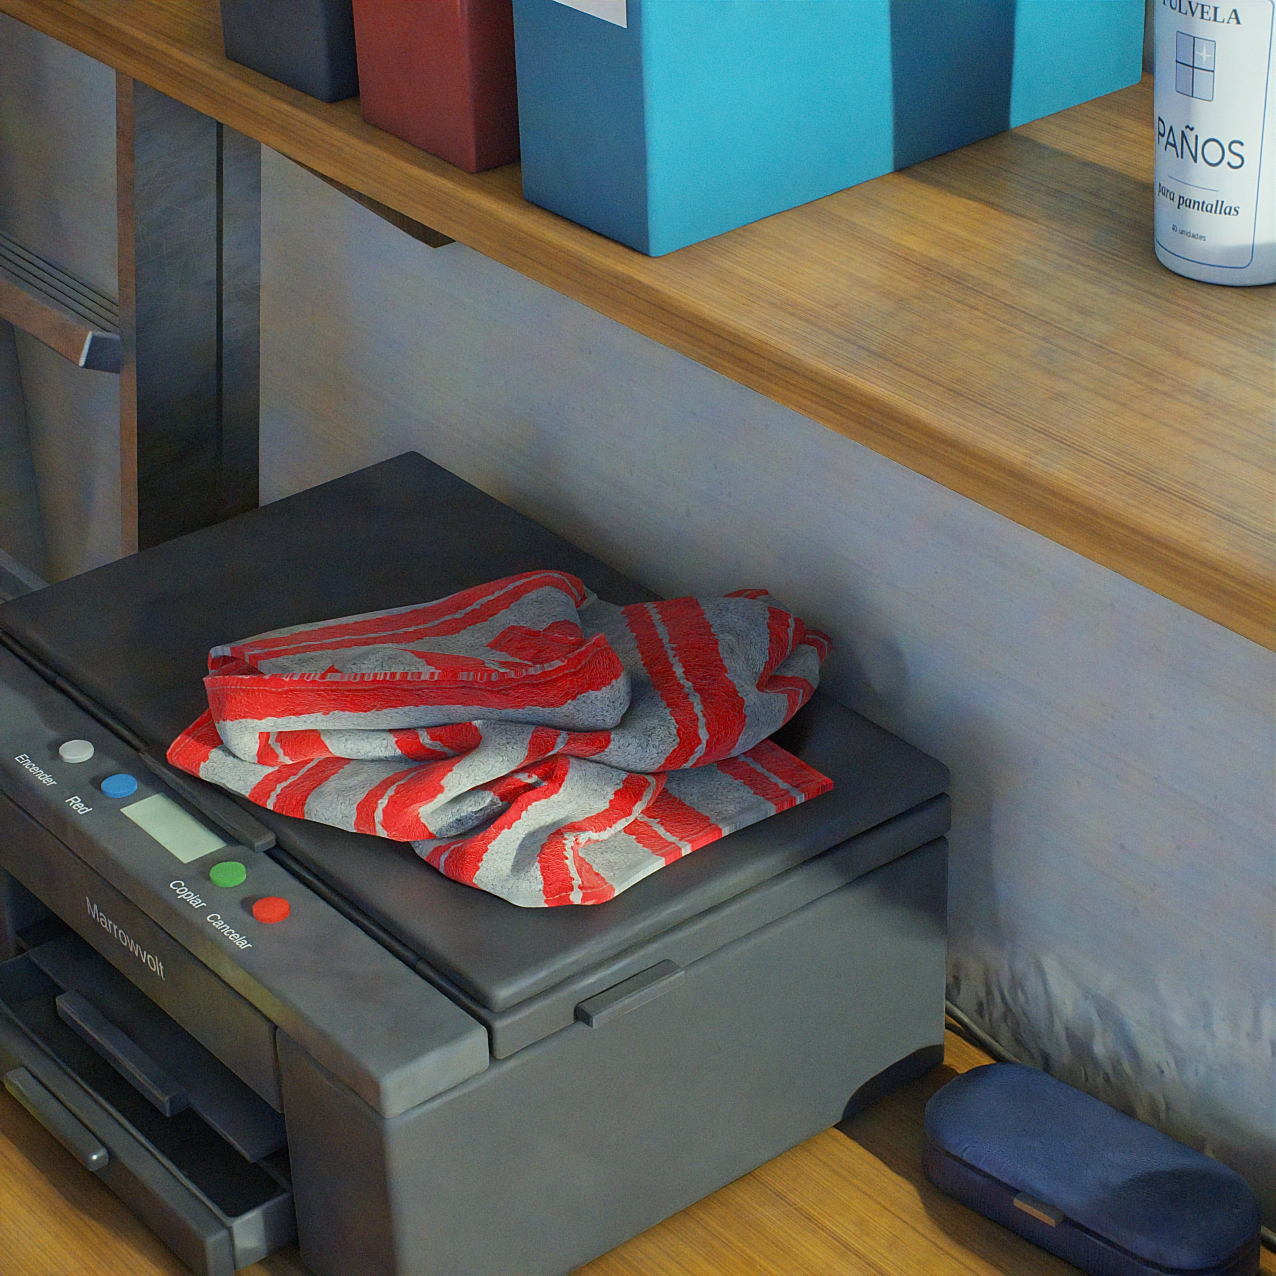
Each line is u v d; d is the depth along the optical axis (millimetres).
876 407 968
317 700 1338
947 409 954
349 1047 1245
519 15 1070
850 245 1065
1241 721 1289
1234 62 982
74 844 1401
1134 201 1090
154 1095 1384
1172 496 901
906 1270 1351
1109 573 1323
